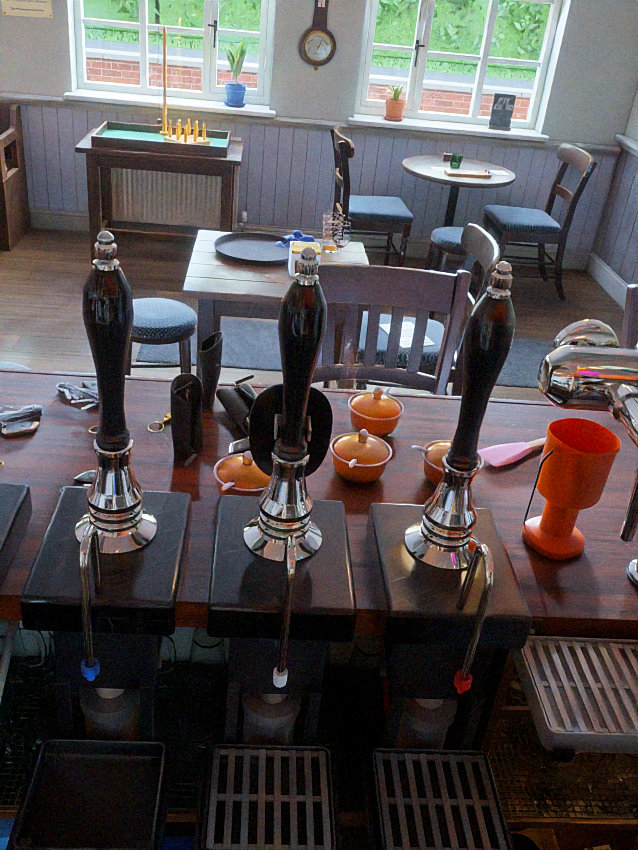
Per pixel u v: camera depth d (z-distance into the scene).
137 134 4.990
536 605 1.081
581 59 5.136
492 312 0.897
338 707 1.677
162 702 1.647
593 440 1.156
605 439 1.137
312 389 1.004
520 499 1.295
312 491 1.262
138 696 1.077
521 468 1.377
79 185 5.417
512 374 4.207
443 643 0.991
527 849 1.772
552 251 5.759
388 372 2.167
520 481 1.341
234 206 5.438
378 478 1.310
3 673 1.353
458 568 1.042
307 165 5.406
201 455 1.322
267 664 1.033
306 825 0.987
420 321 2.106
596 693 0.992
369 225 4.900
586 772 1.588
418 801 1.028
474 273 5.552
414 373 2.148
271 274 3.026
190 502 1.125
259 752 1.069
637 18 5.028
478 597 1.002
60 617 0.946
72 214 5.497
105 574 0.977
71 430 1.351
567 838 1.817
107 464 0.977
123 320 0.885
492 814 1.022
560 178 5.183
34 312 4.341
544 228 4.972
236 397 1.433
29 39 4.960
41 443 1.310
